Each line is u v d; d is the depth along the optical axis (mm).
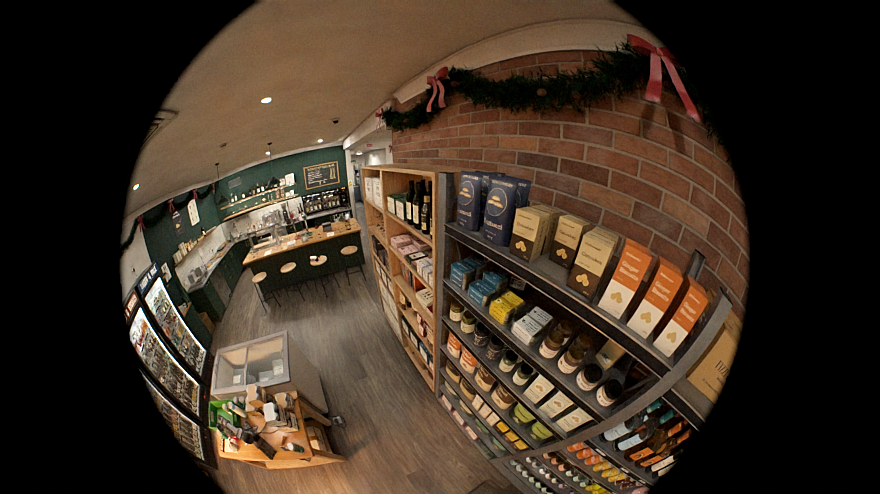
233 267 3262
